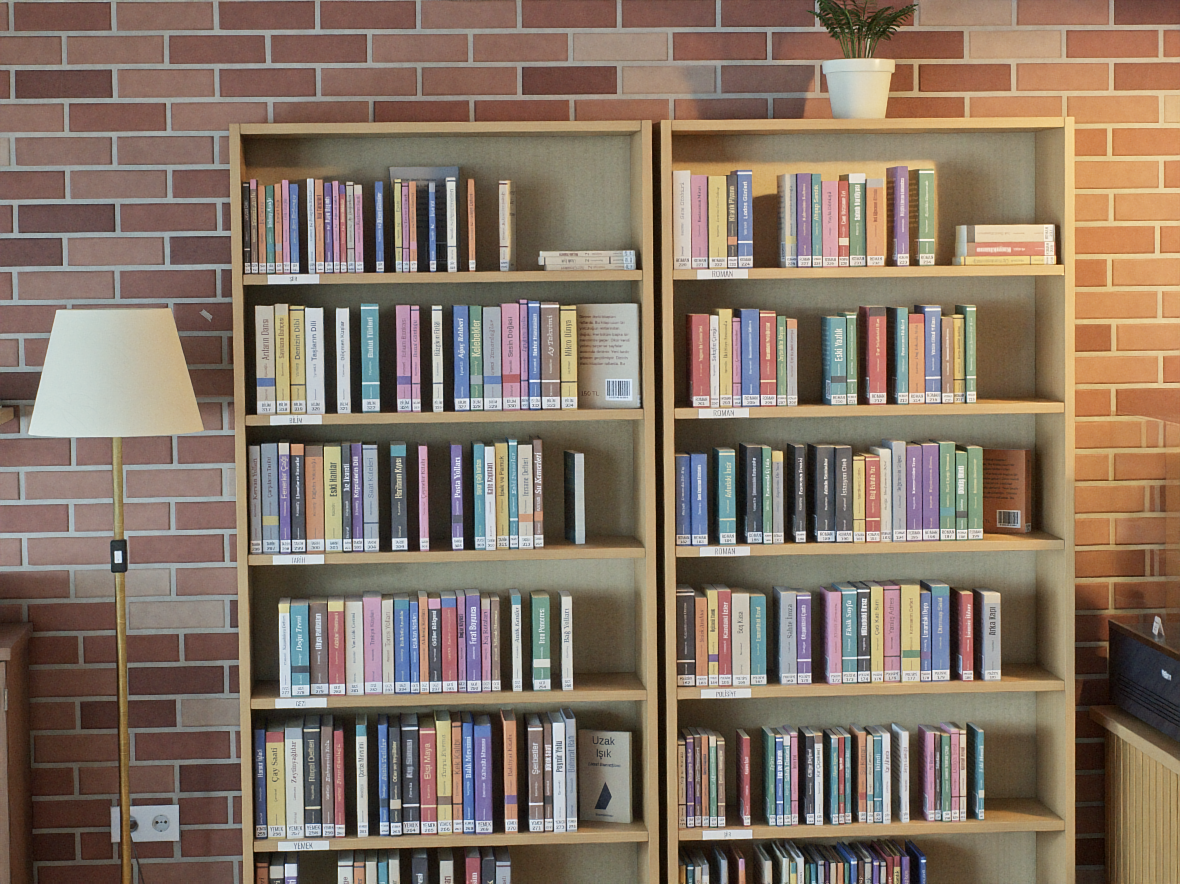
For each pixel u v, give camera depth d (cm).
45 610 667.0
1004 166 676.3
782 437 676.2
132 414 619.3
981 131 667.1
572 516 659.3
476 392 643.7
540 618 647.5
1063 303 651.1
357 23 664.2
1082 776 687.6
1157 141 679.7
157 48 661.2
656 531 665.4
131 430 618.6
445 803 649.3
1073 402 651.4
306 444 649.2
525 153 667.8
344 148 664.6
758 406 648.6
